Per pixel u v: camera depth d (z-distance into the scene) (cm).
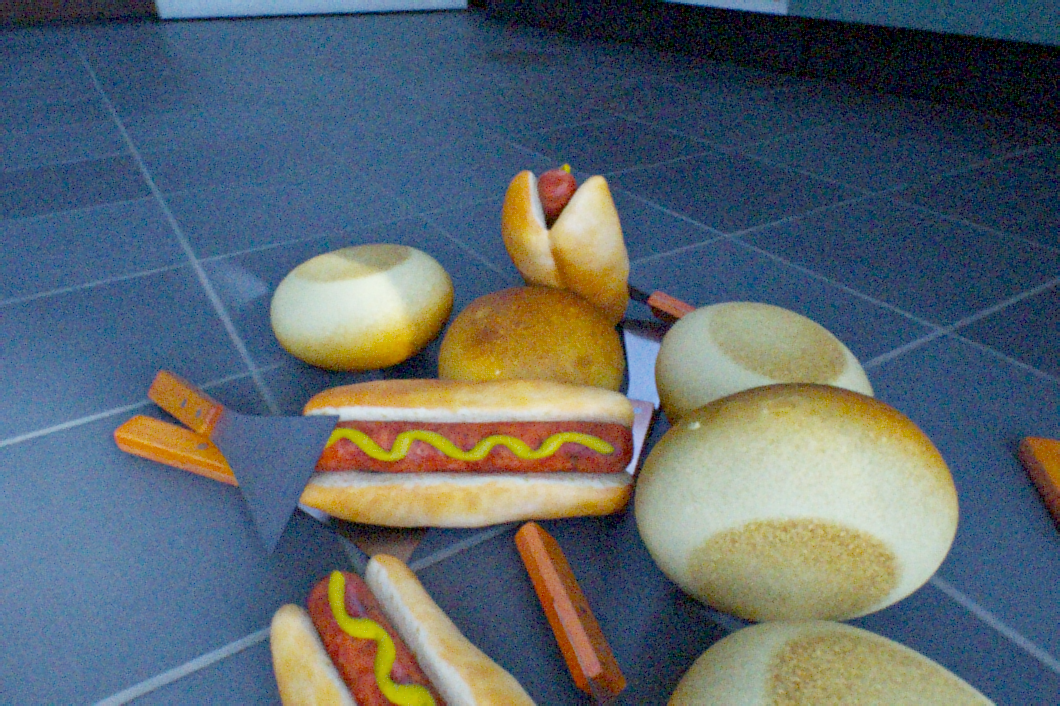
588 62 139.7
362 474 32.1
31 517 34.4
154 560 31.9
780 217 66.9
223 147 90.6
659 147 87.7
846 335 48.0
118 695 26.4
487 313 38.0
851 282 54.9
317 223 67.3
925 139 89.0
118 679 26.9
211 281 56.7
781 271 56.8
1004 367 44.4
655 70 131.4
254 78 130.4
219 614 29.4
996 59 97.9
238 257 60.7
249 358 46.6
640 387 42.0
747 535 23.5
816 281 55.1
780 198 71.3
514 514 31.3
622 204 70.5
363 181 77.9
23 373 45.4
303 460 30.9
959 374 43.8
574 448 30.3
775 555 23.8
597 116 101.8
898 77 110.1
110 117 105.6
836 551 23.0
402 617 24.3
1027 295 52.6
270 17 213.8
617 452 30.2
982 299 52.2
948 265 57.3
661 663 27.2
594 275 39.7
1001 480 35.6
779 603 25.7
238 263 59.6
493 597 29.9
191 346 48.0
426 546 32.4
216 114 106.3
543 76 128.0
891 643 20.9
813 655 19.8
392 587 25.1
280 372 45.1
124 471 37.2
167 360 46.5
